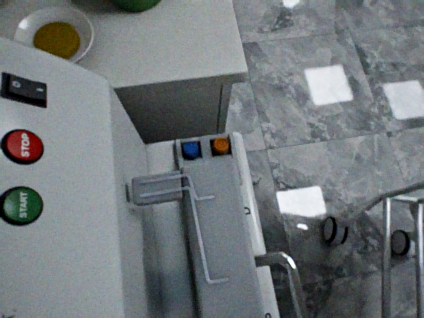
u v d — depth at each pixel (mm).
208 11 477
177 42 456
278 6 1636
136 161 397
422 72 1547
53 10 437
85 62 437
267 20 1602
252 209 483
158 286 422
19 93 224
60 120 250
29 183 216
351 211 1300
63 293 211
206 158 493
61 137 246
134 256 307
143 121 550
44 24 441
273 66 1512
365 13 1651
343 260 1234
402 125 1444
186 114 553
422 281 961
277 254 295
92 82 289
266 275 453
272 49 1545
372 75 1526
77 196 241
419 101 1491
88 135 267
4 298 184
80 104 271
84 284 224
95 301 226
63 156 242
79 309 216
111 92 312
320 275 1211
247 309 272
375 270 1228
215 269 282
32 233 207
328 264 1226
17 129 219
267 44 1553
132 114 517
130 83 430
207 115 572
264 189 1312
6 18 454
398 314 1180
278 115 1428
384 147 1403
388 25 1633
